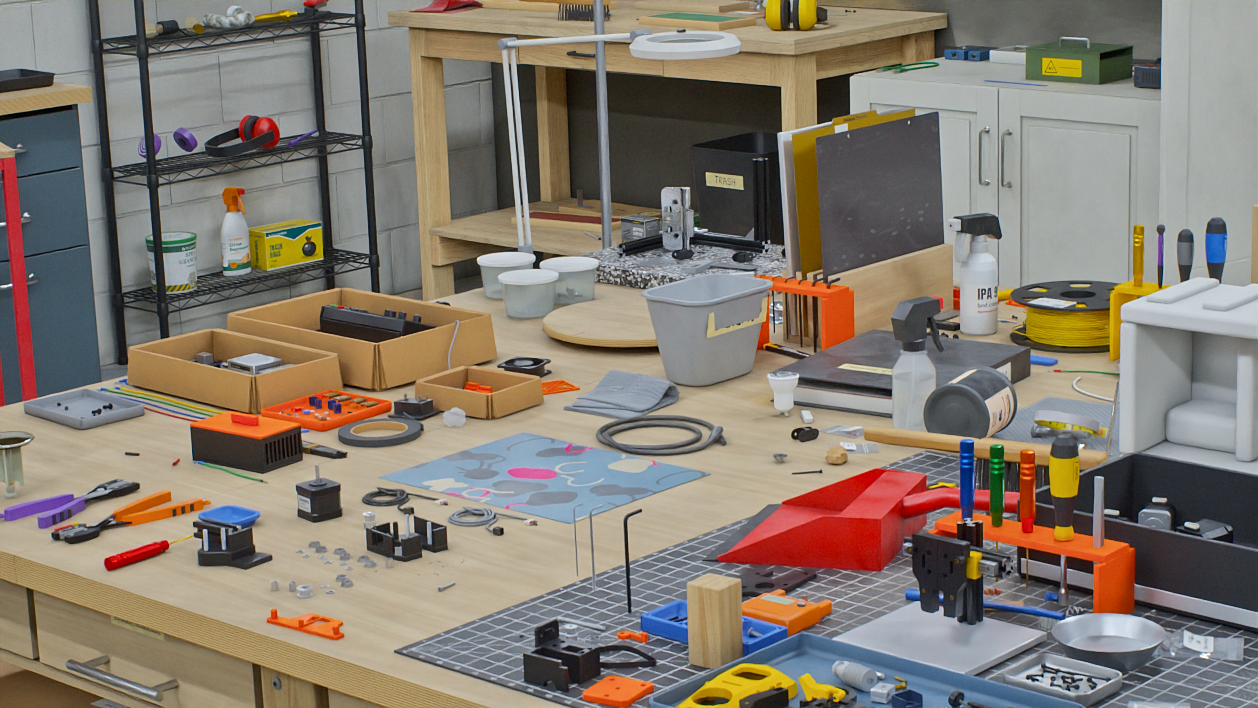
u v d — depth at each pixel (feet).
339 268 25.301
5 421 11.700
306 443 11.066
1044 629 8.547
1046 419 10.598
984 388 10.658
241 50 24.047
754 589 8.976
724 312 11.800
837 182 12.468
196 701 9.410
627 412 11.430
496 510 10.101
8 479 10.451
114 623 9.669
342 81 25.004
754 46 21.260
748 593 8.960
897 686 8.006
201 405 11.865
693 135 24.793
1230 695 7.918
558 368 12.328
